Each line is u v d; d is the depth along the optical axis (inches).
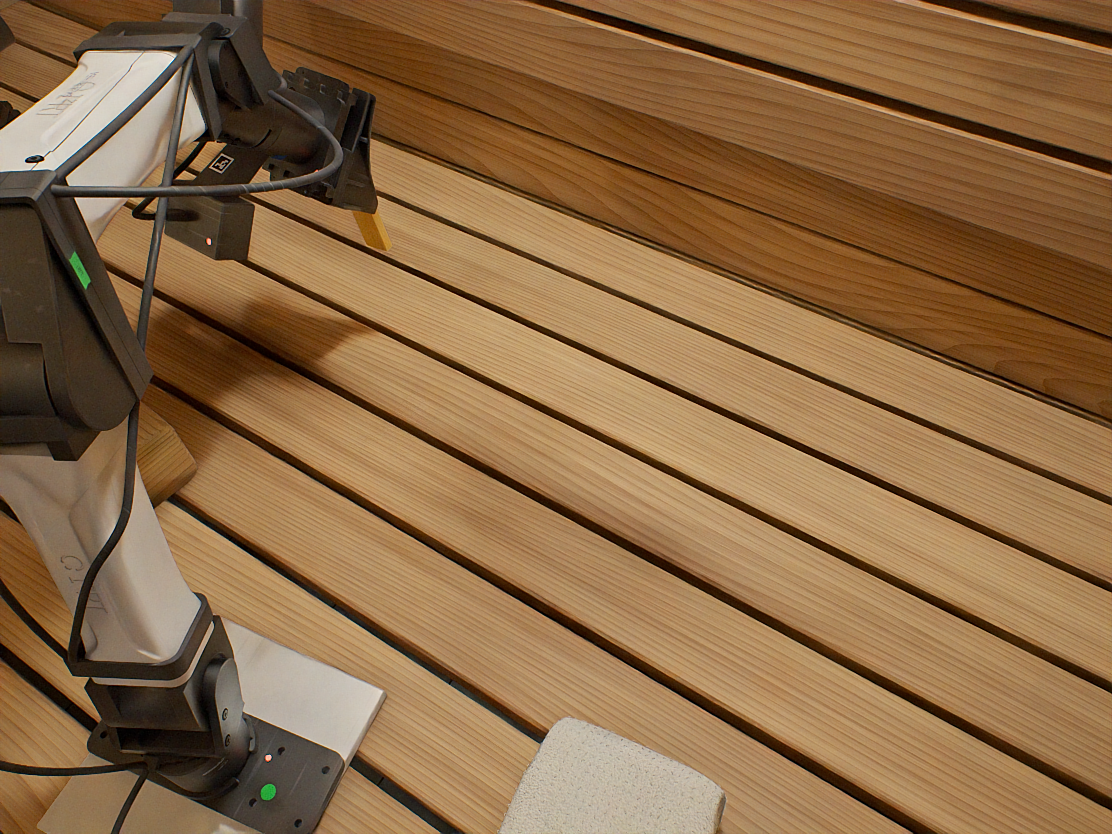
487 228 41.08
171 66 18.12
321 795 24.58
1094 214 27.06
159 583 20.12
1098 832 24.29
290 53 45.62
